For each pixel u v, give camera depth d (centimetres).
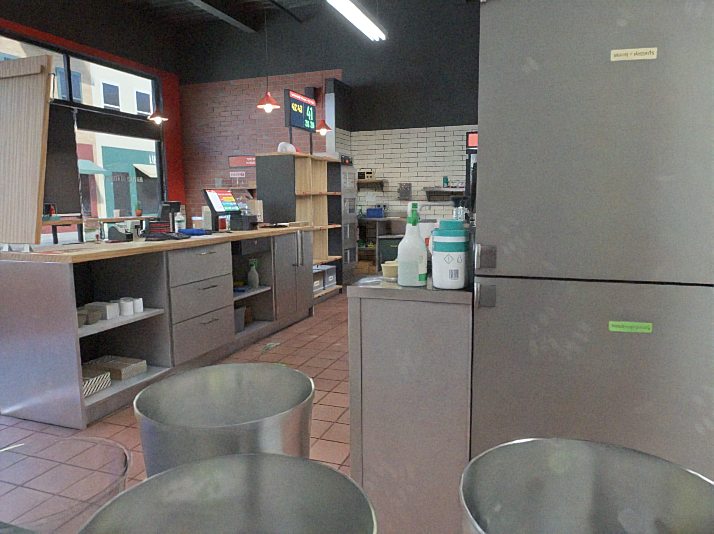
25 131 267.1
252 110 793.2
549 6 127.9
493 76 134.5
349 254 698.3
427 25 687.3
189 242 336.7
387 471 160.1
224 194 423.2
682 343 127.6
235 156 812.2
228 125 811.3
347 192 654.3
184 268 334.9
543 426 141.9
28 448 249.0
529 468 20.8
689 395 128.6
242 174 801.9
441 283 148.3
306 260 503.1
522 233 137.2
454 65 682.1
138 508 17.7
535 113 132.2
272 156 522.2
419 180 718.3
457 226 146.8
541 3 128.5
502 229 138.8
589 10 125.1
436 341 149.1
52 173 636.2
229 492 19.7
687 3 118.2
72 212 664.6
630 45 123.1
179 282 330.8
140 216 755.1
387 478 160.4
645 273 128.4
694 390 128.0
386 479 160.5
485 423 147.4
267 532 19.9
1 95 274.3
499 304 141.7
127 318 299.1
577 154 130.1
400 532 161.3
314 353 398.0
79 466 231.8
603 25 124.5
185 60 822.9
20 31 584.1
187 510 19.1
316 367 365.6
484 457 19.8
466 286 149.6
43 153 263.9
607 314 132.6
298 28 750.6
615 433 135.7
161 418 28.0
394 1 698.0
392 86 714.0
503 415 145.3
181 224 415.8
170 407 28.7
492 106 135.6
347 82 735.9
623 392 133.7
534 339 139.7
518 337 141.1
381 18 706.9
